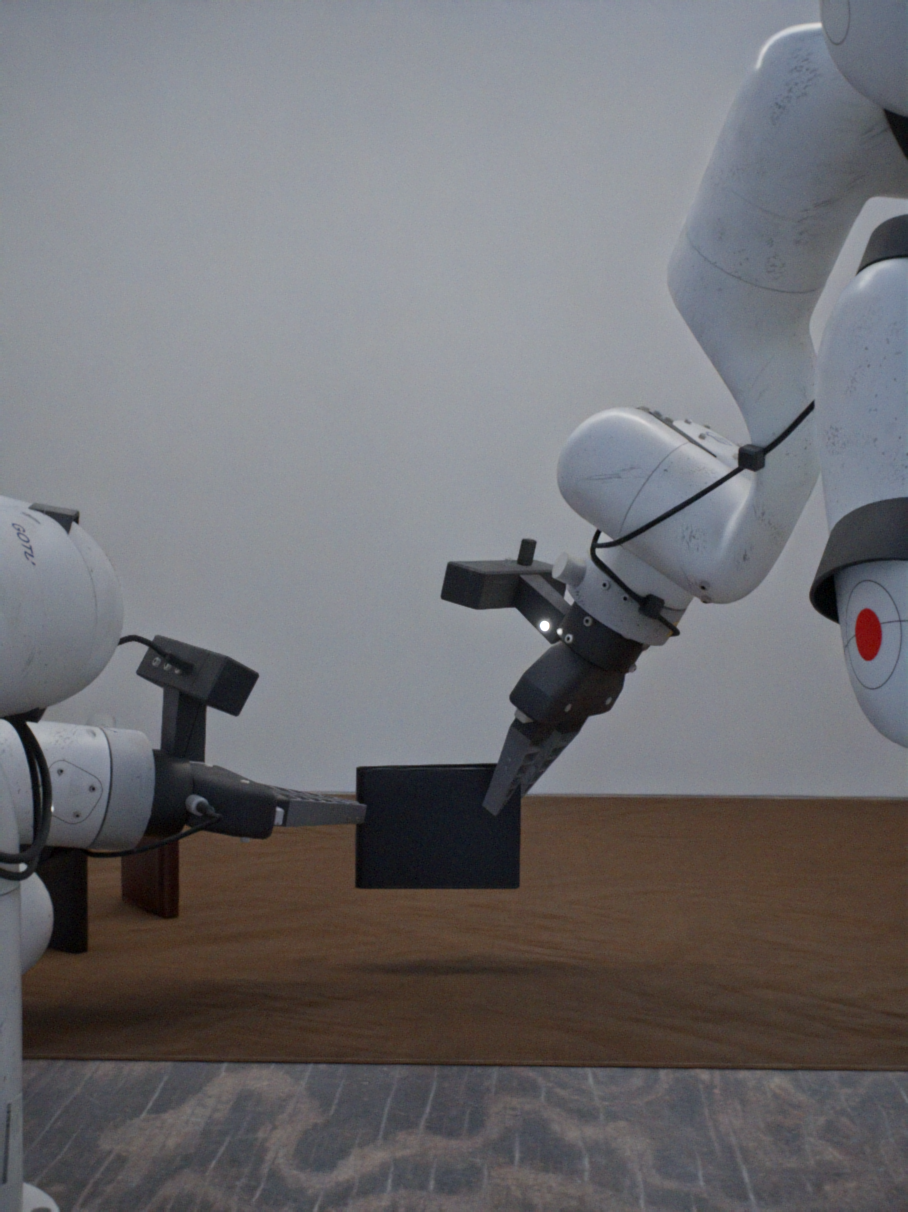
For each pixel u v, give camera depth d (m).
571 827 1.817
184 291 2.001
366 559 2.013
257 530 2.015
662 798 1.991
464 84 1.980
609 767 2.019
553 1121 0.976
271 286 1.998
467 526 2.008
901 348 0.731
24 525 0.827
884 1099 1.014
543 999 1.205
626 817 1.874
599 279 1.988
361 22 1.979
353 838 1.754
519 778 1.275
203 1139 0.946
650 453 1.118
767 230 0.989
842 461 0.761
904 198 1.014
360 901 1.487
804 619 2.004
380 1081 1.040
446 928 1.398
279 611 2.019
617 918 1.433
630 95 1.975
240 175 1.992
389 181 1.988
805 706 2.009
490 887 1.290
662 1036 1.125
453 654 2.017
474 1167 0.909
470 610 2.013
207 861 1.643
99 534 2.020
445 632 2.016
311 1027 1.140
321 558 2.015
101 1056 1.079
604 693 1.272
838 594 0.773
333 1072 1.055
